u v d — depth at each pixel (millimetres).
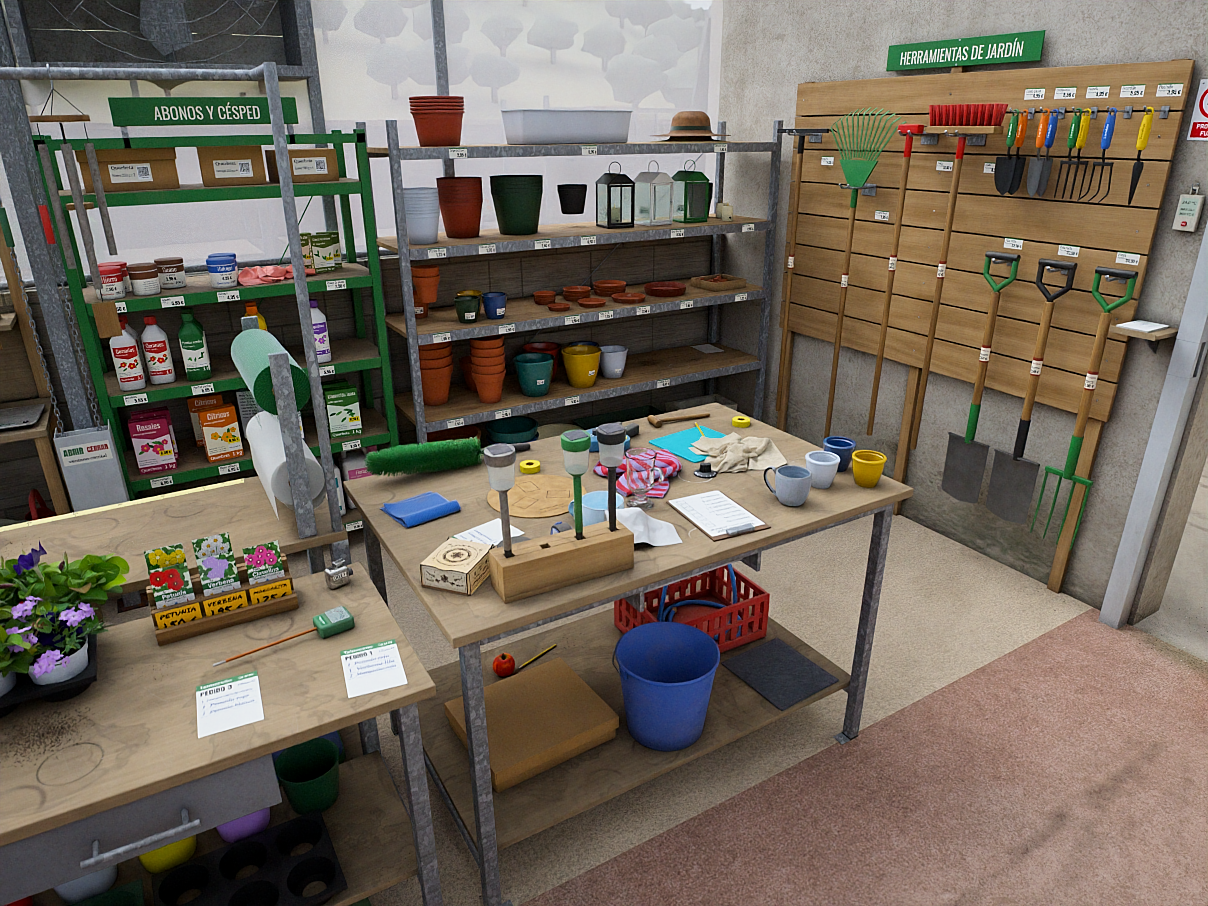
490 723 2084
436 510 1928
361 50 3329
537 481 2122
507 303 3848
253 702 1379
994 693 2587
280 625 1599
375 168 3519
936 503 3602
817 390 4115
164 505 1984
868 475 2055
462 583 1603
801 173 3734
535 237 3439
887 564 3368
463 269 3782
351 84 3353
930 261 3320
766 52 3935
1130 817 2103
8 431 2667
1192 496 2820
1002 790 2202
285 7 3148
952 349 3315
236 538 1820
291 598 1643
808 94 3703
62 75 1473
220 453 3133
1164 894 1883
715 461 2198
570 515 1942
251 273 3102
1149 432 2740
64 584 1481
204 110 2683
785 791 2212
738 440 2358
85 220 1540
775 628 2602
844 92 3521
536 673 2277
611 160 4101
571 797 1944
